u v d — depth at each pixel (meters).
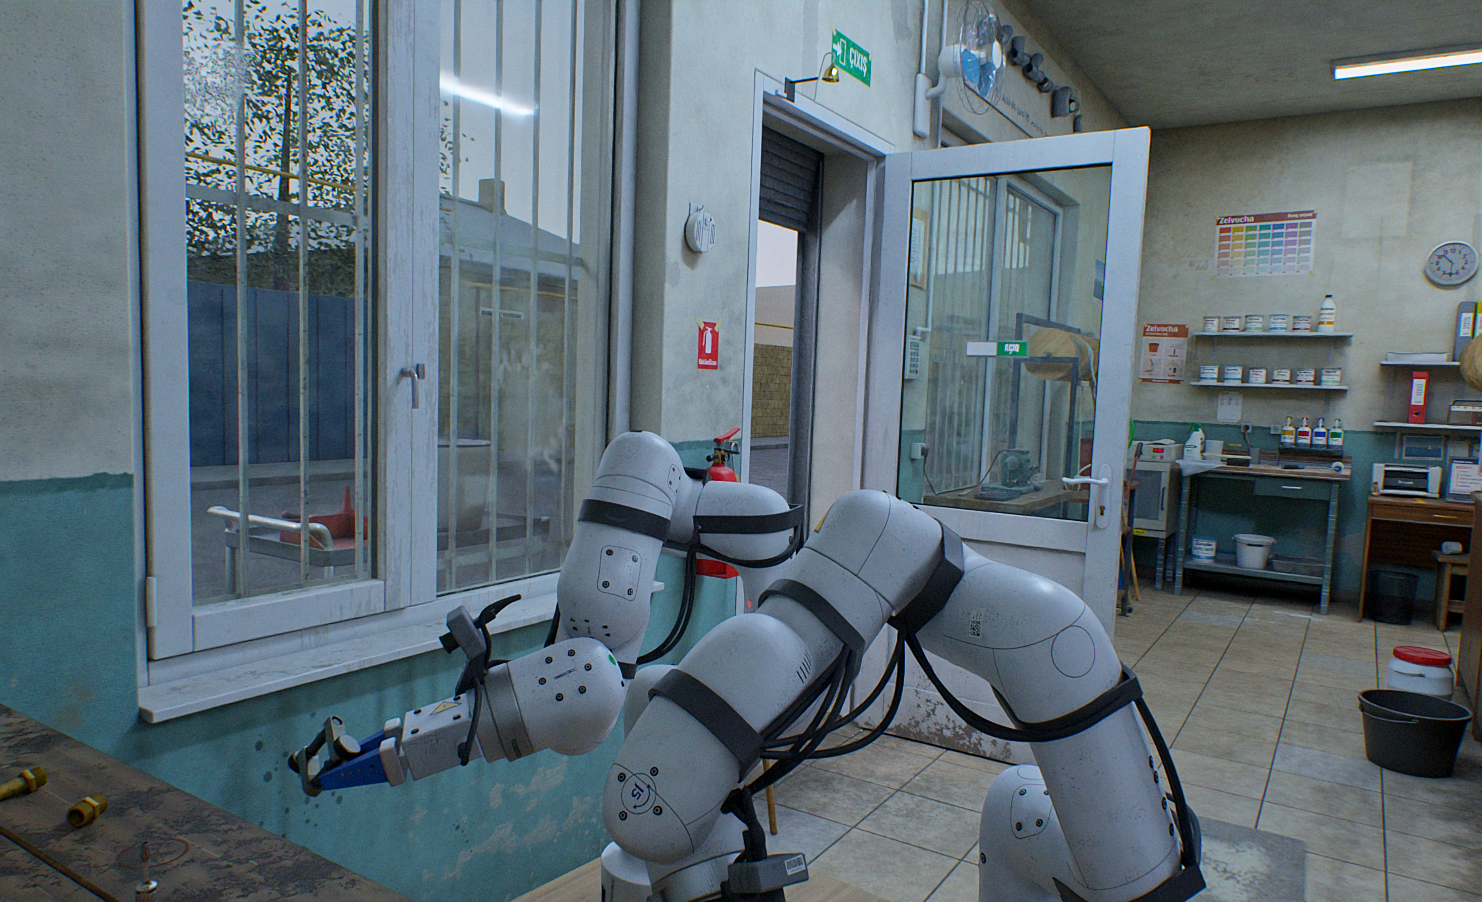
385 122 1.891
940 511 3.514
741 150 2.773
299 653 1.818
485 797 2.131
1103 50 5.398
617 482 0.883
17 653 1.356
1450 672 3.756
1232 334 6.563
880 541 0.665
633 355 2.590
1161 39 5.201
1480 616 4.011
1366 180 6.291
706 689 0.607
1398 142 6.189
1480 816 3.140
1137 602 6.232
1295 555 6.628
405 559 2.009
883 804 3.069
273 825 1.707
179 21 1.554
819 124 3.193
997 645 0.625
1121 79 5.880
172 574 1.613
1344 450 6.440
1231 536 6.834
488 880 2.159
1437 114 6.073
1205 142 6.782
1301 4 4.680
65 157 1.358
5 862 0.873
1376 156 6.255
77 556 1.410
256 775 1.673
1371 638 5.493
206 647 1.672
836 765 3.371
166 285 1.569
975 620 0.645
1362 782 3.389
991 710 3.453
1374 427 6.343
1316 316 6.483
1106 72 5.763
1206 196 6.798
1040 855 0.717
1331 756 3.628
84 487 1.411
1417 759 3.443
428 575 2.077
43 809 0.978
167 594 1.609
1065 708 0.614
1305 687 4.498
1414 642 5.440
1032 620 0.614
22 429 1.340
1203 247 6.826
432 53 1.980
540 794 2.279
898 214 3.536
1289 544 6.644
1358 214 6.325
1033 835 0.727
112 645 1.460
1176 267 6.927
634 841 0.595
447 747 0.758
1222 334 6.596
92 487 1.420
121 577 1.463
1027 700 0.618
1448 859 2.832
